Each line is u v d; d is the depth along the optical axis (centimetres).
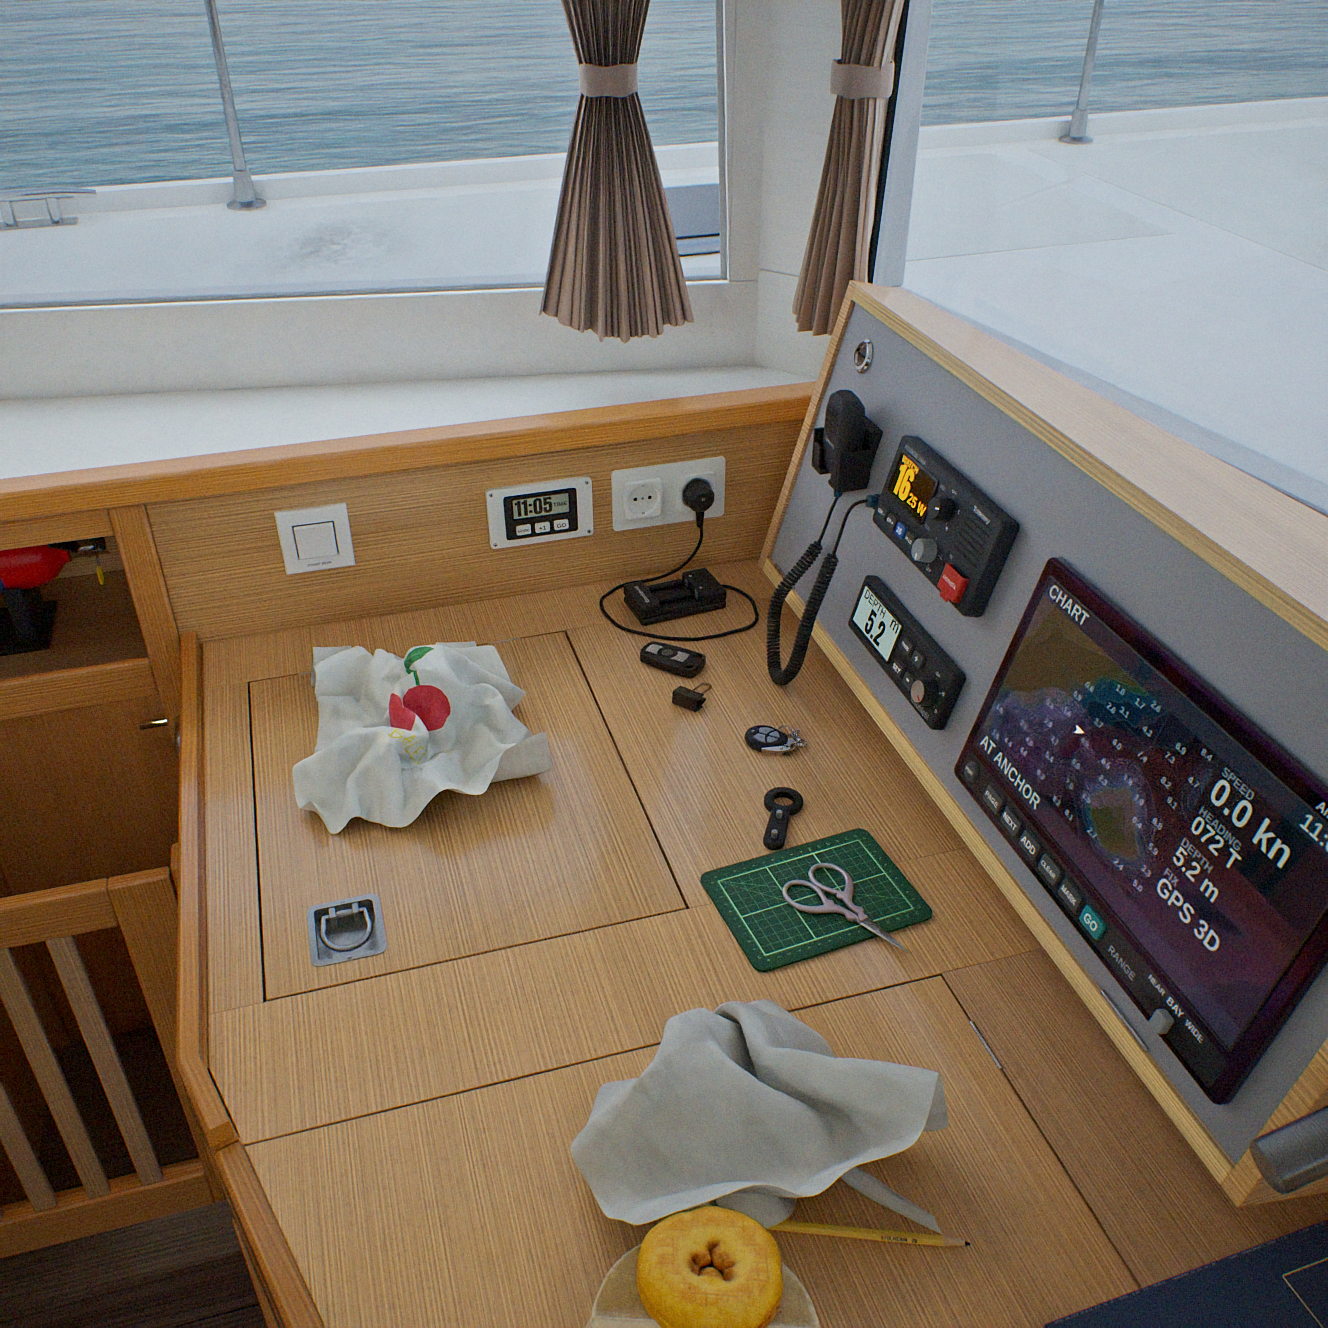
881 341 135.2
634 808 127.1
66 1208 163.3
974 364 120.2
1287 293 204.3
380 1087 99.4
